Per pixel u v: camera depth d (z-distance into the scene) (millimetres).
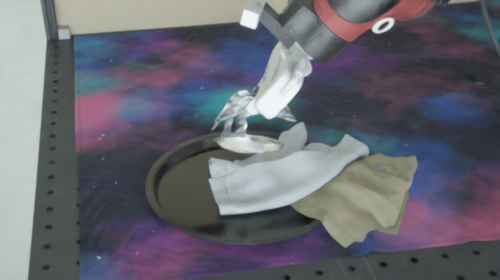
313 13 1028
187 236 1143
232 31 1885
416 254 1105
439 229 1157
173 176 1285
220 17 1928
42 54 1974
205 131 1432
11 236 2251
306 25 1038
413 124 1449
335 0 1003
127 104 1533
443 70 1663
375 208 1162
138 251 1112
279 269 1076
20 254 2292
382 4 989
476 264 1087
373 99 1547
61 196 1243
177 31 1886
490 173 1297
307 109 1509
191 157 1340
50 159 1346
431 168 1311
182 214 1187
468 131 1426
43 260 1098
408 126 1433
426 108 1510
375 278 1059
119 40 1834
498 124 1438
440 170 1306
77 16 1848
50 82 1627
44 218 1189
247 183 1231
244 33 1872
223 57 1742
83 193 1248
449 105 1517
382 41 1819
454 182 1272
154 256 1102
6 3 1886
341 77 1642
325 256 1100
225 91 1584
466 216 1187
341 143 1337
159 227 1164
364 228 1141
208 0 1897
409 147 1375
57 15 1837
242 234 1140
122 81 1629
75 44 1812
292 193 1199
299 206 1199
